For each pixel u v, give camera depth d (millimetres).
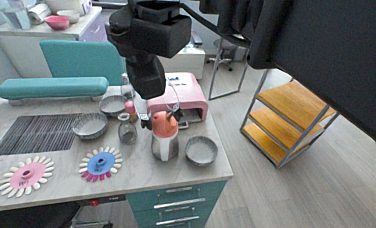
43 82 650
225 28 137
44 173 470
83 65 991
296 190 1315
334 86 66
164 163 532
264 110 1591
